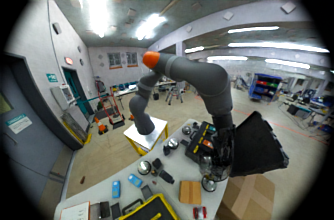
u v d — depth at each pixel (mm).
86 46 2356
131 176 290
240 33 1925
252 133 246
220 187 200
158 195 181
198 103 2796
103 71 3840
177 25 2453
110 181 245
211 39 3455
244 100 2744
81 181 382
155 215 108
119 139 1294
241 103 2464
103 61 3596
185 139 583
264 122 182
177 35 2941
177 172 334
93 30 1569
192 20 1991
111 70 4222
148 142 593
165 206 142
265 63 3921
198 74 169
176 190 236
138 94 592
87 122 1542
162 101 3196
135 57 5339
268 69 5306
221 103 169
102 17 1181
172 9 1466
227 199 183
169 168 363
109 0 716
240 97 3178
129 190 224
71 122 849
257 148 165
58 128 544
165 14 1721
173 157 437
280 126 776
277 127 806
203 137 494
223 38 2947
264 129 178
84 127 1297
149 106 2789
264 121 186
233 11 903
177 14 1713
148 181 285
